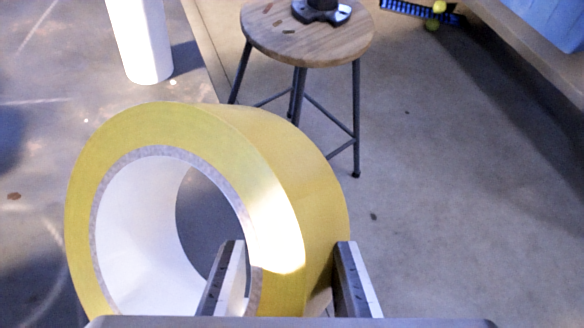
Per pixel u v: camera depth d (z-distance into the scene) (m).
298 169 0.144
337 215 0.159
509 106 1.770
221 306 0.111
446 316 1.166
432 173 1.492
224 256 0.139
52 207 0.321
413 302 1.182
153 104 0.146
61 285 0.285
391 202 1.394
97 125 0.378
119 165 0.156
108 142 0.158
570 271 1.294
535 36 1.534
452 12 2.179
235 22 1.958
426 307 1.177
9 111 0.378
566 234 1.381
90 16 0.480
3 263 0.290
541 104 1.800
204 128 0.137
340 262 0.138
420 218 1.365
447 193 1.441
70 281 0.287
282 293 0.131
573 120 1.755
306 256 0.127
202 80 0.429
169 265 0.200
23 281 0.284
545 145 1.641
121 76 0.421
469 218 1.384
